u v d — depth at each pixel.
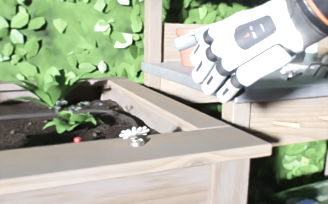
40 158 0.492
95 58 1.344
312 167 1.867
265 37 0.362
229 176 0.587
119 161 0.487
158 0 1.191
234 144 0.565
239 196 0.603
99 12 1.318
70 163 0.476
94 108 1.076
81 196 0.507
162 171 0.550
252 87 0.785
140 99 0.905
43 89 1.041
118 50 1.372
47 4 1.243
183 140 0.580
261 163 1.708
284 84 0.834
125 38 1.361
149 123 0.892
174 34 1.258
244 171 0.597
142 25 1.390
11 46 1.217
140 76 1.427
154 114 0.859
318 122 0.910
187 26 1.271
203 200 0.591
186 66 1.145
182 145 0.556
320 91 0.851
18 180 0.429
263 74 0.366
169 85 1.265
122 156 0.505
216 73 0.387
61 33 1.280
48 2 1.244
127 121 0.927
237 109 0.793
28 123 0.892
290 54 0.356
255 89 0.777
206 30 0.400
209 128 0.655
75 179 0.456
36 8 1.233
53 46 1.278
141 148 0.539
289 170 1.837
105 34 1.339
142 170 0.491
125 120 0.931
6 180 0.425
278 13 0.360
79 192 0.505
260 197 1.764
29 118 0.938
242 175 0.597
